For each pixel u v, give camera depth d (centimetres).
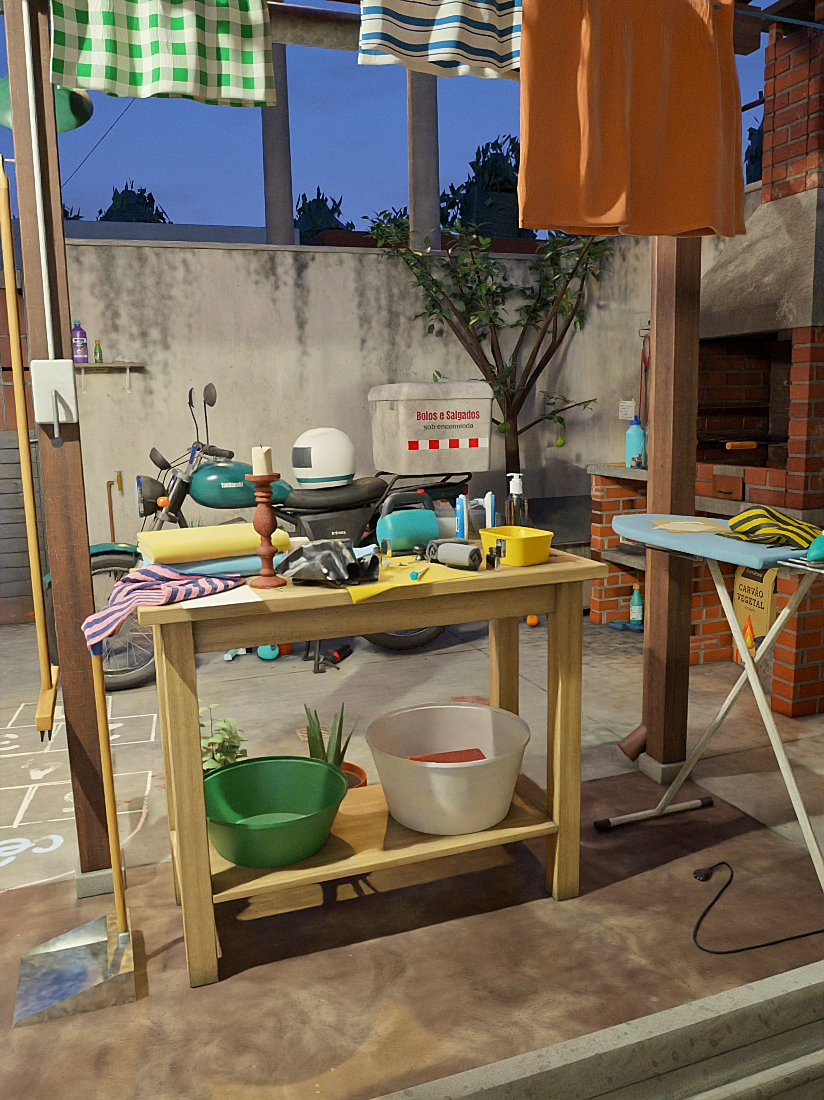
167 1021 167.2
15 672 398.6
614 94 128.5
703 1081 42.8
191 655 166.5
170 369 498.8
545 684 364.7
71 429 195.2
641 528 218.3
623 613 463.8
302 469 377.0
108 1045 160.8
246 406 516.7
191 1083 151.2
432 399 374.6
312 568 172.0
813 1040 45.2
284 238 663.4
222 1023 166.4
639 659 396.2
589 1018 165.4
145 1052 158.9
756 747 292.7
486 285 477.0
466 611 187.2
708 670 377.4
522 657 404.2
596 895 207.4
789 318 301.5
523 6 122.7
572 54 125.8
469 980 177.7
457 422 380.4
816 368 297.7
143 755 299.2
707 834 235.0
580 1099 41.1
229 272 501.6
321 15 237.5
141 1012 169.8
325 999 172.9
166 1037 162.8
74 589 200.6
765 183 340.4
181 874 172.6
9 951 189.9
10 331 191.2
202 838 172.8
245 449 520.3
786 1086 43.2
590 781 270.4
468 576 181.4
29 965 184.7
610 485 449.4
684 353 247.1
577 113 126.8
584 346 529.7
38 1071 154.3
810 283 295.9
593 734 308.6
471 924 197.2
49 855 231.9
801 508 305.0
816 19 310.0
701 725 314.1
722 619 387.0
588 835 236.6
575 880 205.8
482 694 354.3
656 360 253.7
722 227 137.7
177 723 167.6
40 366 188.3
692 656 383.9
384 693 358.5
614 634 439.6
